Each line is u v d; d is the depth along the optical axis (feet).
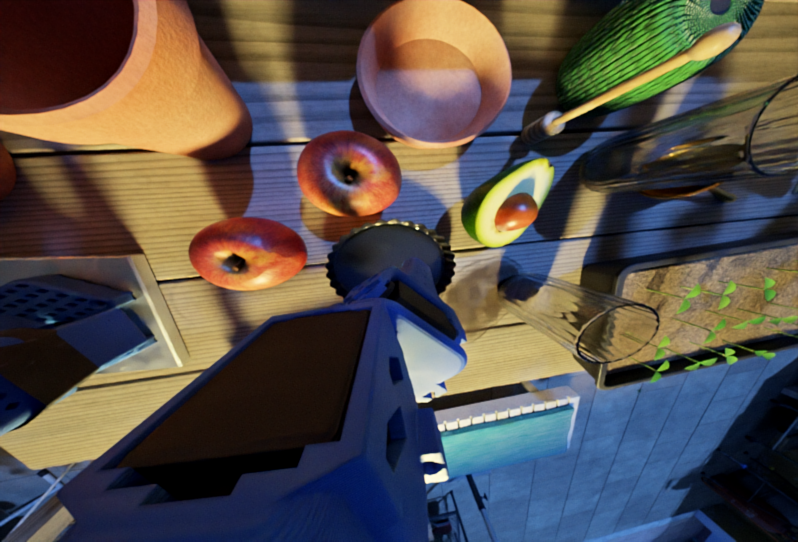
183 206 0.559
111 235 0.559
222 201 0.568
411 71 0.510
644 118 0.649
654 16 0.378
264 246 0.430
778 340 0.938
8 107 0.271
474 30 0.468
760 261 0.749
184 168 0.532
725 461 8.515
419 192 0.631
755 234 0.877
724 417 7.226
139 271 0.565
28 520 2.611
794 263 0.778
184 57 0.262
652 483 8.251
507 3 0.509
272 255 0.438
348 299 0.258
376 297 0.227
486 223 0.541
